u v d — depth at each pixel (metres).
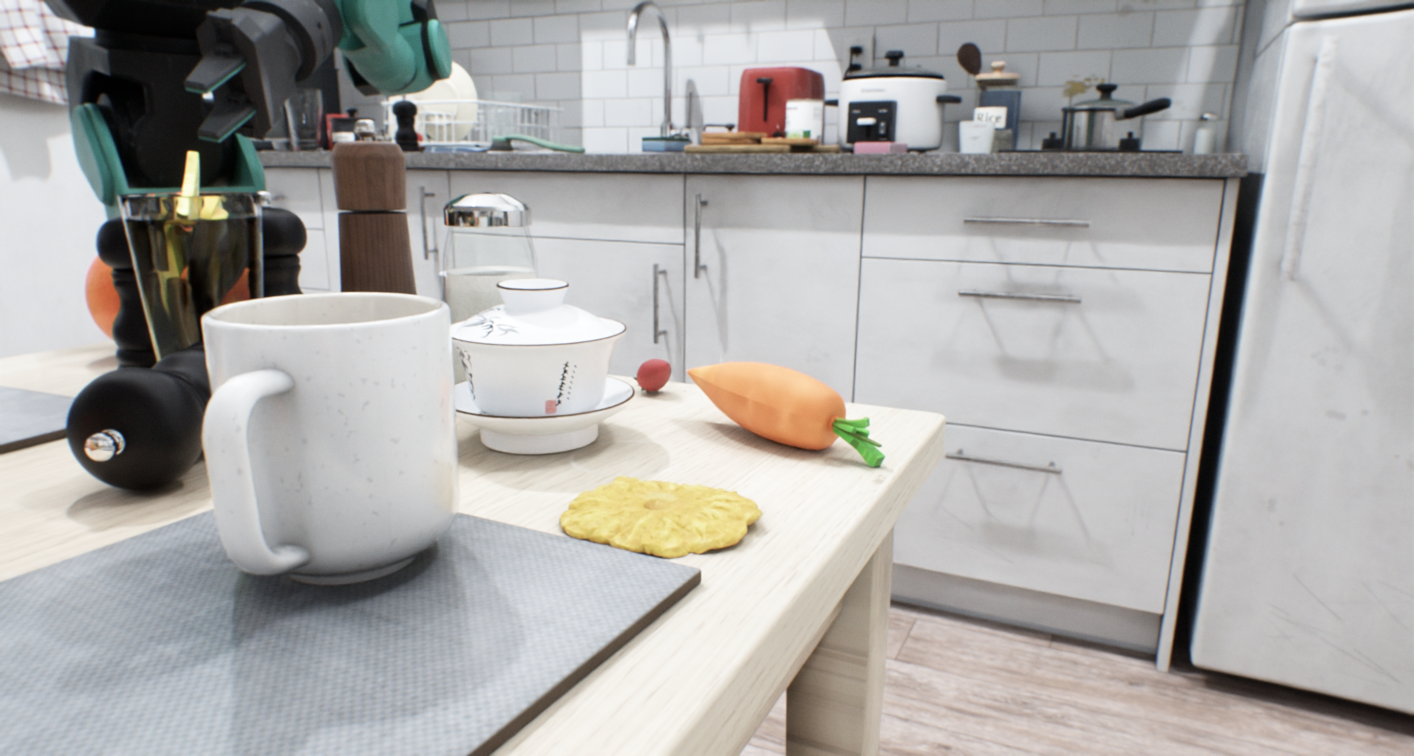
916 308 1.731
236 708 0.259
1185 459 1.632
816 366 1.842
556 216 2.030
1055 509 1.703
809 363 1.847
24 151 2.119
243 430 0.272
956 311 1.701
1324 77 1.311
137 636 0.297
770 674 0.323
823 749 0.596
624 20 2.495
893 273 1.735
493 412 0.496
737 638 0.309
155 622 0.306
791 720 0.602
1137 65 2.003
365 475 0.313
